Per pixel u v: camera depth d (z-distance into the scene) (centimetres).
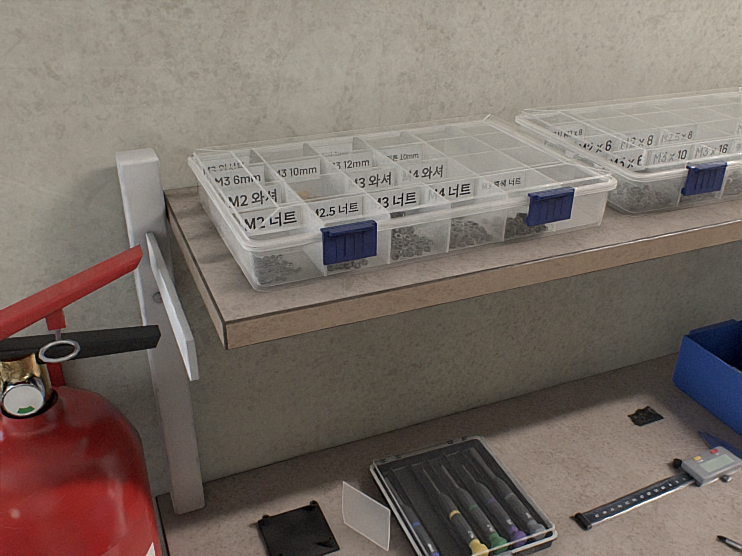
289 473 77.8
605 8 70.3
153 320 61.5
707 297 97.1
